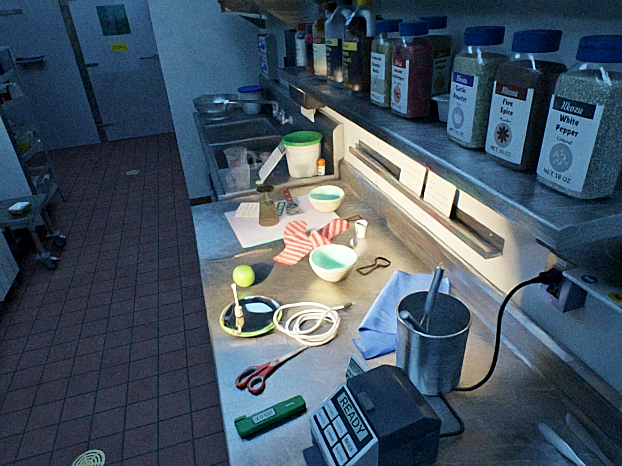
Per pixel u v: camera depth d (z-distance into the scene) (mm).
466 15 1079
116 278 3143
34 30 5469
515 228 1059
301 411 984
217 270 1514
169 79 3431
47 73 5715
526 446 875
